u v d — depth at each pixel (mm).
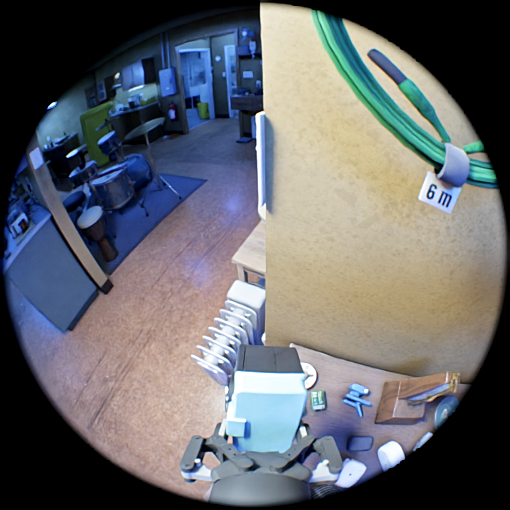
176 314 1482
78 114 3791
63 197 2949
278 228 299
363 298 317
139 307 1514
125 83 3247
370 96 96
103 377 1114
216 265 1769
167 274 1720
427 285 241
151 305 1528
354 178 205
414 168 163
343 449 321
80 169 1929
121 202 1879
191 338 1363
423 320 285
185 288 1629
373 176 193
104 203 1811
